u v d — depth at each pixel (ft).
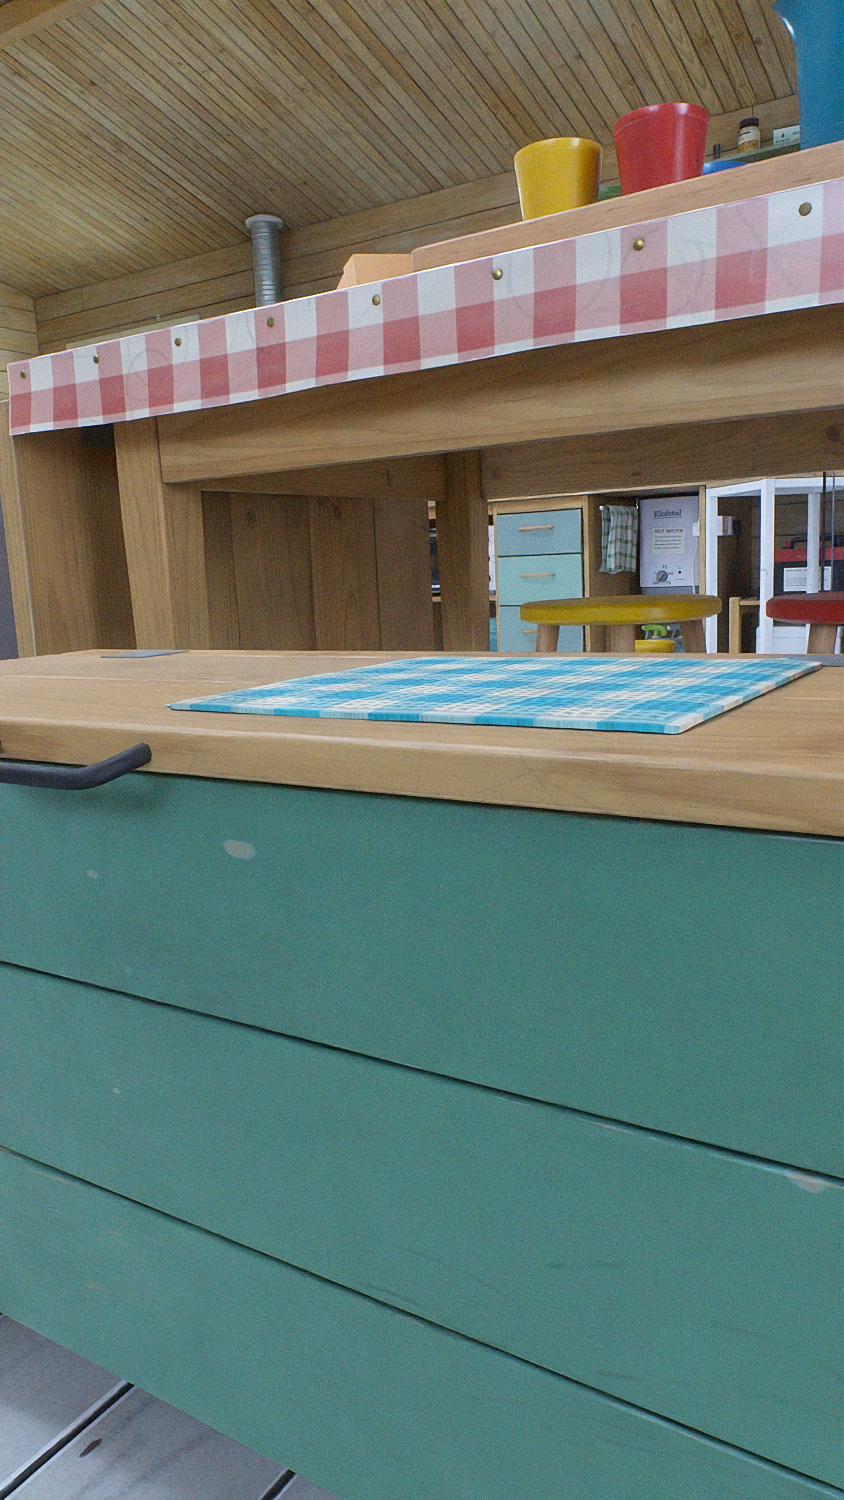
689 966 1.209
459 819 1.344
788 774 1.075
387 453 3.223
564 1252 1.372
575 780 1.205
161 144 14.438
